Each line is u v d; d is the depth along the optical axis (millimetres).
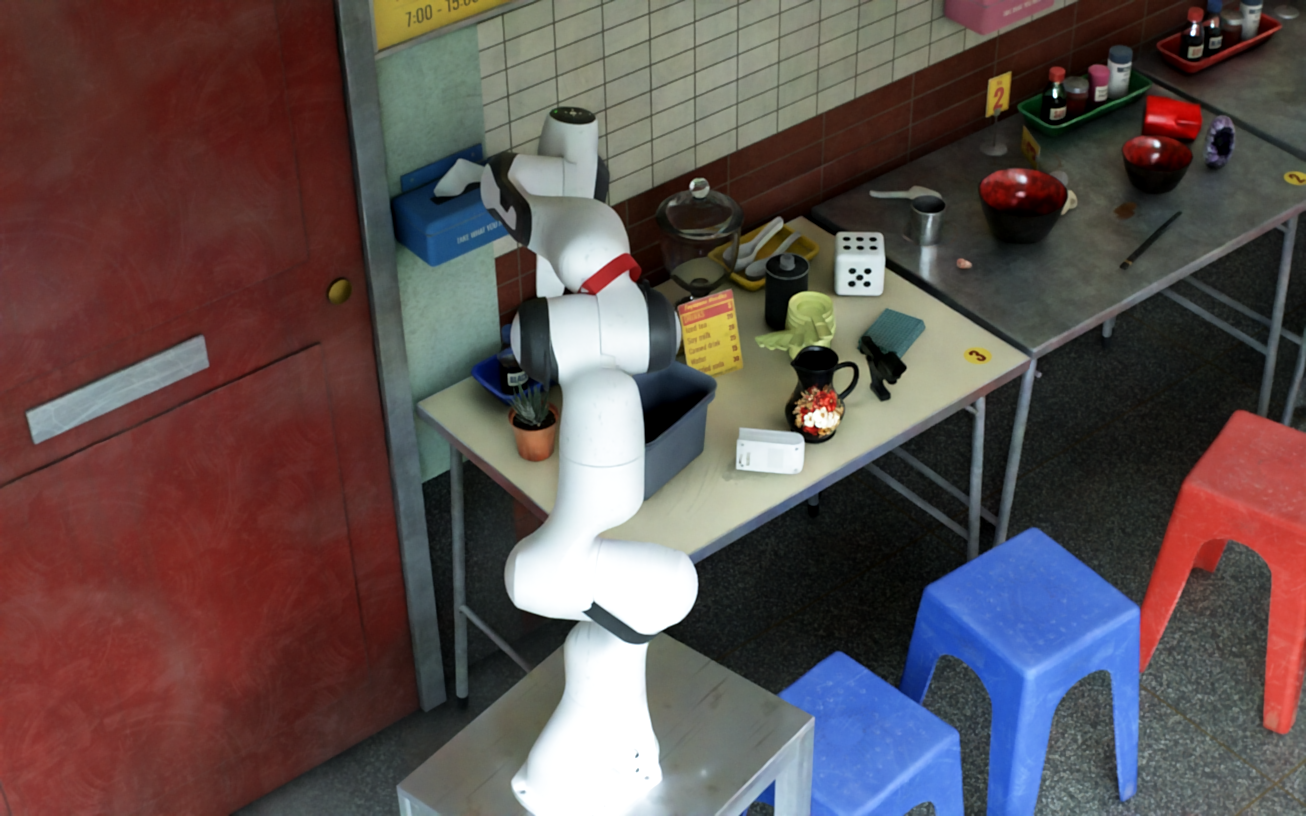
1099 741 3897
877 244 3762
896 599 4204
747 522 3306
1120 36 4479
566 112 3030
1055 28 4309
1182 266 3863
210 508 3361
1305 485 3771
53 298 2964
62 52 2781
